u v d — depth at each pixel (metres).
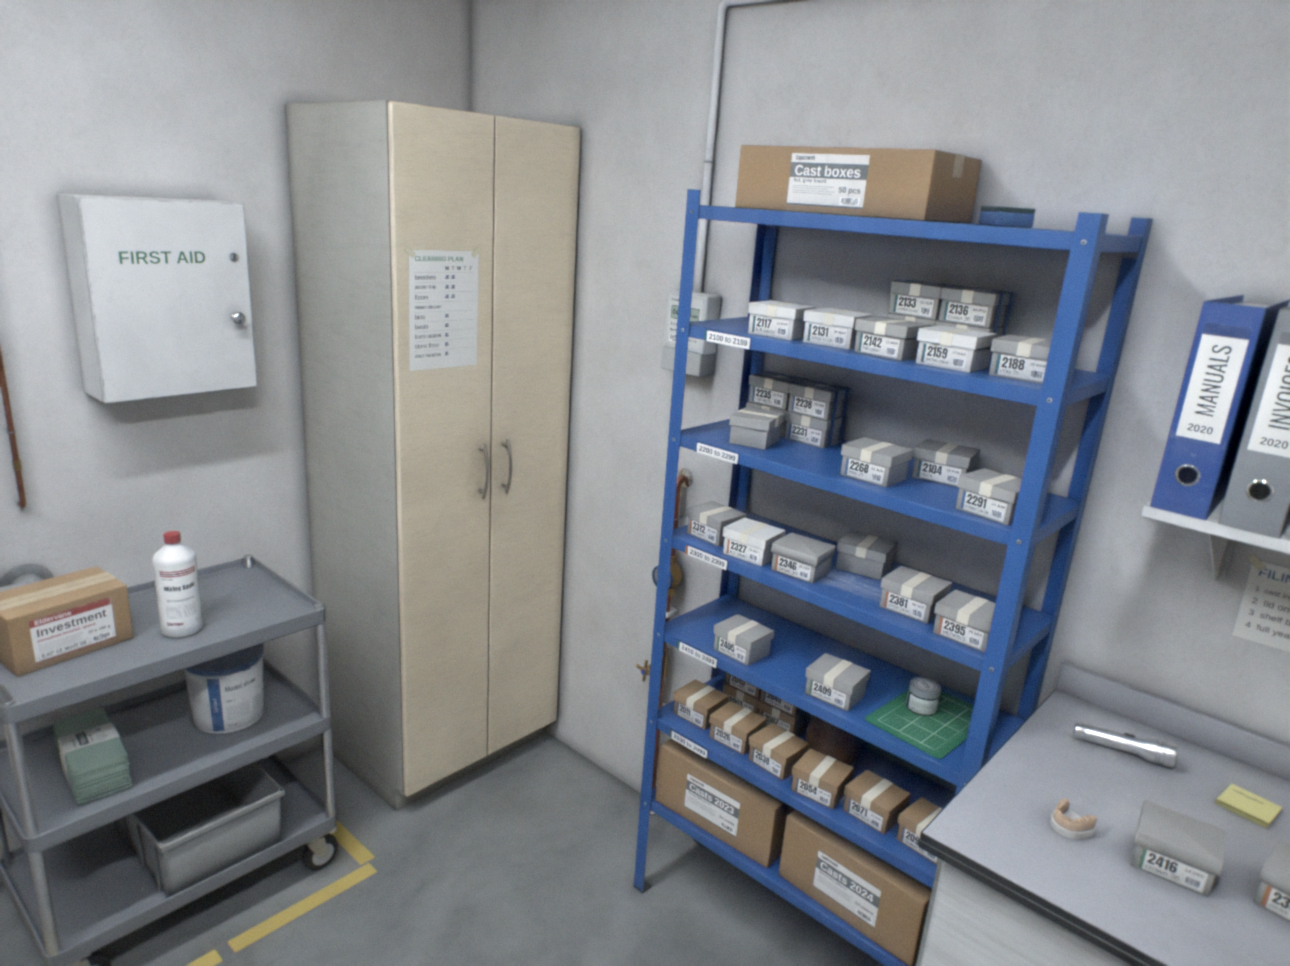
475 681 2.660
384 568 2.405
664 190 2.267
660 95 2.218
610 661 2.766
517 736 2.869
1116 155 1.563
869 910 1.895
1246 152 1.437
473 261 2.260
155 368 2.094
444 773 2.664
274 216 2.359
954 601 1.666
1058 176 1.633
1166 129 1.505
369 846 2.489
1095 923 1.202
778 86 1.989
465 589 2.533
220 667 2.146
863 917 1.910
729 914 2.337
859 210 1.621
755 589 2.312
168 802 2.385
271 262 2.385
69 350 2.085
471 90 2.701
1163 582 1.643
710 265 2.213
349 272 2.239
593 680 2.841
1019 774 1.514
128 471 2.252
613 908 2.331
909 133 1.807
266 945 2.149
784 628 2.197
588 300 2.530
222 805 2.387
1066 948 1.270
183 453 2.343
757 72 2.019
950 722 1.832
